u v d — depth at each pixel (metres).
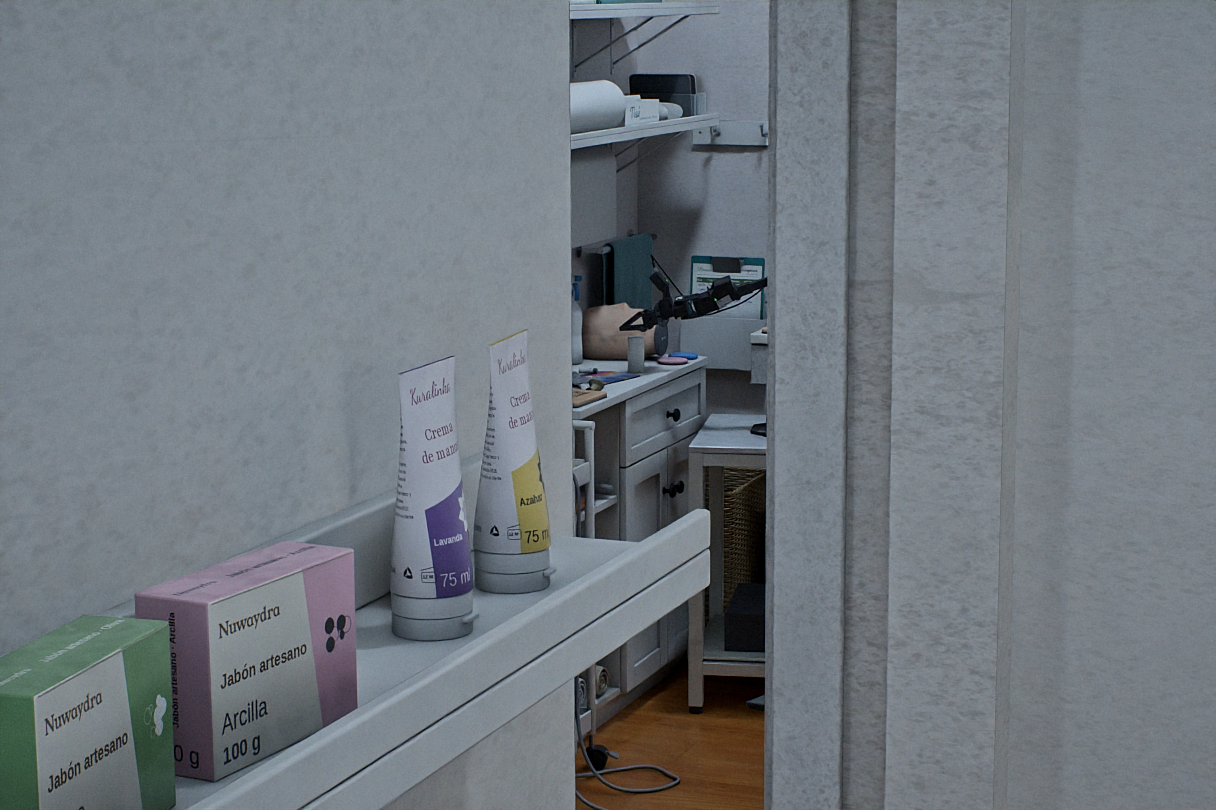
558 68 1.198
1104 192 2.176
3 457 0.791
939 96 2.157
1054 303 2.209
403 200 1.049
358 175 1.009
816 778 2.359
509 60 1.143
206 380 0.907
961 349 2.186
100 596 0.849
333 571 0.842
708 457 6.145
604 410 6.088
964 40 2.140
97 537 0.845
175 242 0.881
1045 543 2.248
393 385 1.051
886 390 2.281
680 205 7.117
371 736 0.805
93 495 0.841
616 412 6.077
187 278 0.890
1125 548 2.221
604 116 6.135
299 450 0.976
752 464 6.130
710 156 7.059
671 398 6.396
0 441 0.789
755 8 6.937
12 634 0.802
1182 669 2.219
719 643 6.373
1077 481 2.227
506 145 1.146
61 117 0.810
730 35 6.977
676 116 6.730
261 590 0.804
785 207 2.278
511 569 1.030
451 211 1.095
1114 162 2.168
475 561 1.041
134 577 0.869
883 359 2.277
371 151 1.019
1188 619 2.210
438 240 1.084
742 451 6.127
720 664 6.232
